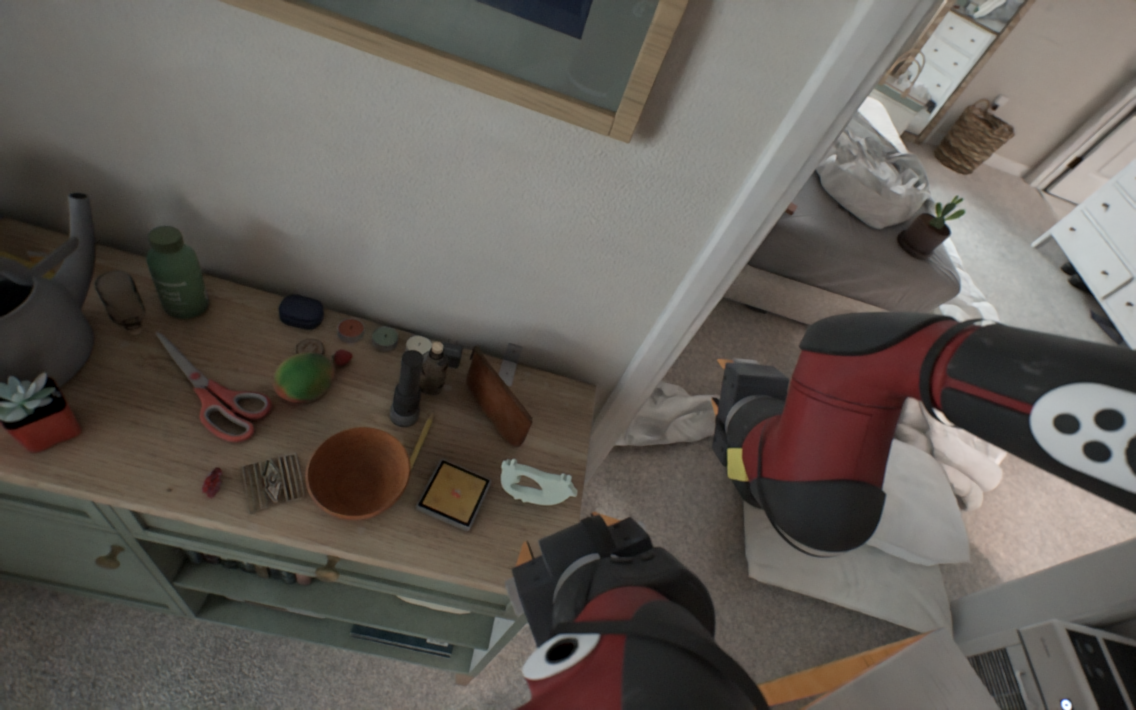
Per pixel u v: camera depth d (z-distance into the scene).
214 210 0.806
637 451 1.868
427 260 0.826
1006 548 2.071
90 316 0.785
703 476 1.882
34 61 0.669
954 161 4.154
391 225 0.786
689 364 2.184
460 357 0.886
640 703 0.265
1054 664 1.325
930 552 1.573
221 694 1.191
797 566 1.641
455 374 0.898
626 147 0.656
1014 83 4.048
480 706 1.310
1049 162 4.355
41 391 0.645
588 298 0.843
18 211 0.856
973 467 2.094
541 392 0.925
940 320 0.402
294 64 0.632
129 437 0.703
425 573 0.715
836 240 2.182
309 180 0.747
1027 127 4.260
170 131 0.717
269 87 0.656
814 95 0.572
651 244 0.755
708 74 0.585
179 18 0.610
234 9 0.596
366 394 0.832
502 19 0.557
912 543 1.572
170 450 0.708
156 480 0.683
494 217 0.754
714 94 0.599
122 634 1.205
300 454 0.751
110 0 0.605
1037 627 1.384
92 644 1.181
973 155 4.066
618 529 0.481
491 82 0.592
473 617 1.077
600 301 0.844
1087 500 2.364
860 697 0.768
